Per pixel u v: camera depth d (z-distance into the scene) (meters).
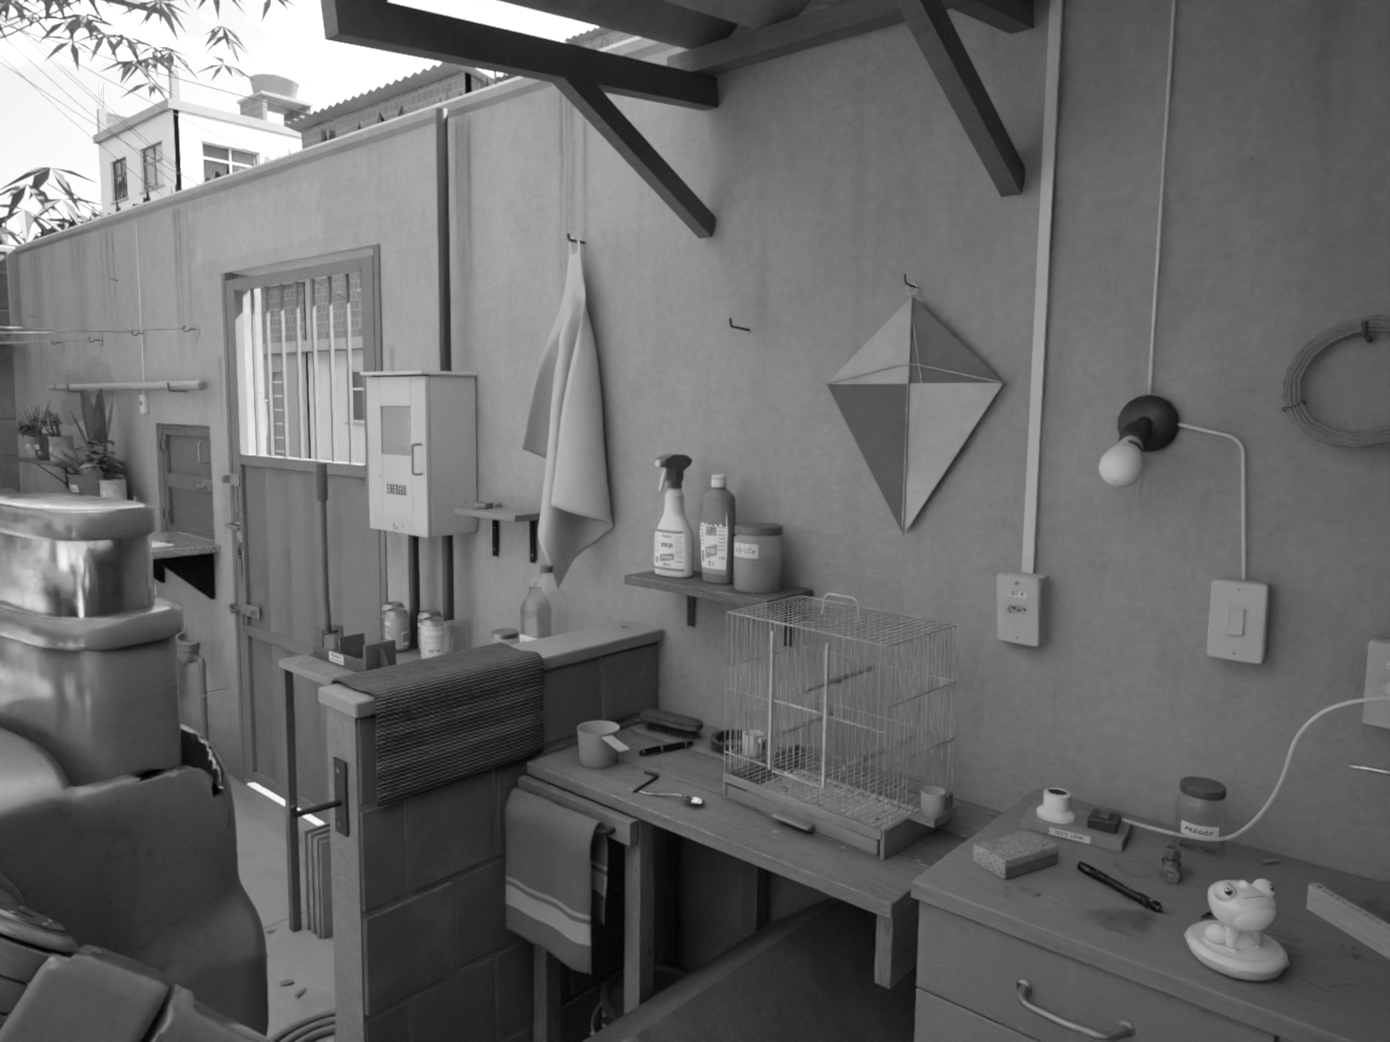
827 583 1.957
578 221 2.356
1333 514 1.380
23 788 0.911
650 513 2.272
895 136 1.786
